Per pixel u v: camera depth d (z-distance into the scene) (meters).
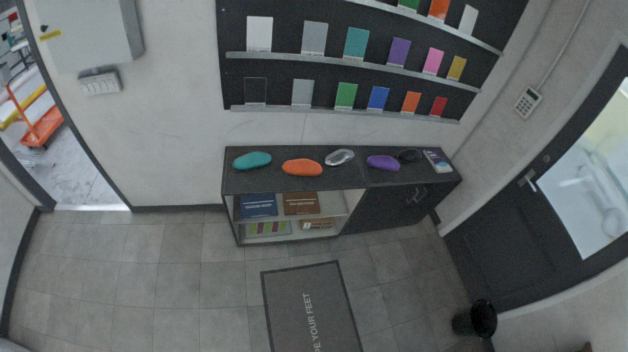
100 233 1.335
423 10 0.759
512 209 1.188
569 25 0.603
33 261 0.963
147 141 1.055
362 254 1.664
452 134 1.488
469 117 1.368
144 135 1.020
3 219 0.776
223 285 1.341
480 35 0.857
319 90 1.027
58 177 1.518
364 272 1.566
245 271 1.436
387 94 1.096
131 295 1.132
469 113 1.335
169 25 0.659
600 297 0.486
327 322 1.288
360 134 1.335
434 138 1.489
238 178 1.077
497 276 1.253
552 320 0.744
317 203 1.399
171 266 1.341
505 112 1.193
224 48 0.781
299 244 1.643
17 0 0.262
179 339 1.046
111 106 0.835
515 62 1.012
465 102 1.227
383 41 0.867
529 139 1.036
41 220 1.198
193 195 1.506
